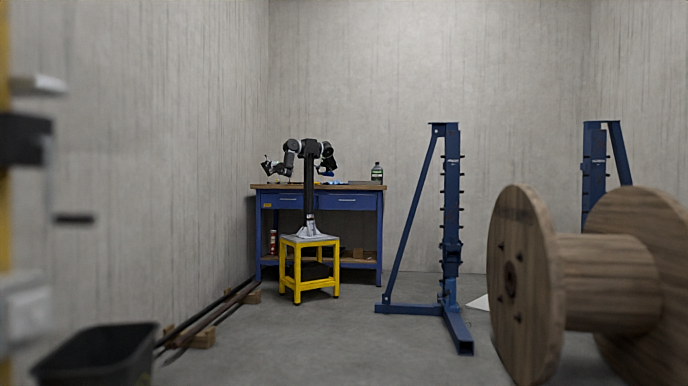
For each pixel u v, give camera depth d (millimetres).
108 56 1726
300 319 2454
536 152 3680
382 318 2486
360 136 3876
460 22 3737
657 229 1515
